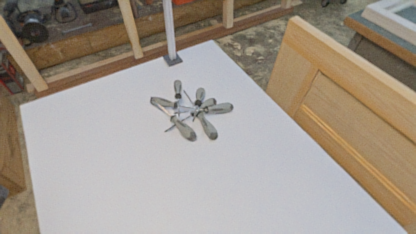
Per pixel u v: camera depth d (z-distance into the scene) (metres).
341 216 0.580
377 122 0.836
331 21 2.593
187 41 2.199
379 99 0.782
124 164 0.656
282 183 0.630
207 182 0.628
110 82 0.850
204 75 0.880
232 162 0.665
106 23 2.075
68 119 0.747
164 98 0.764
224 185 0.624
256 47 2.288
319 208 0.591
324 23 2.566
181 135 0.717
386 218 0.579
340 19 2.621
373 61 1.073
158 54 2.120
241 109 0.783
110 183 0.623
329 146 1.059
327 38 0.891
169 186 0.620
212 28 2.438
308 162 0.668
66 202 0.591
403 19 0.939
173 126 0.723
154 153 0.678
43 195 0.601
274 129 0.736
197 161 0.665
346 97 0.904
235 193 0.611
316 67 0.949
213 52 0.964
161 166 0.654
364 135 0.902
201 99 0.757
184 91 0.773
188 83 0.853
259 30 2.466
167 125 0.739
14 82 1.804
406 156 0.796
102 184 0.621
